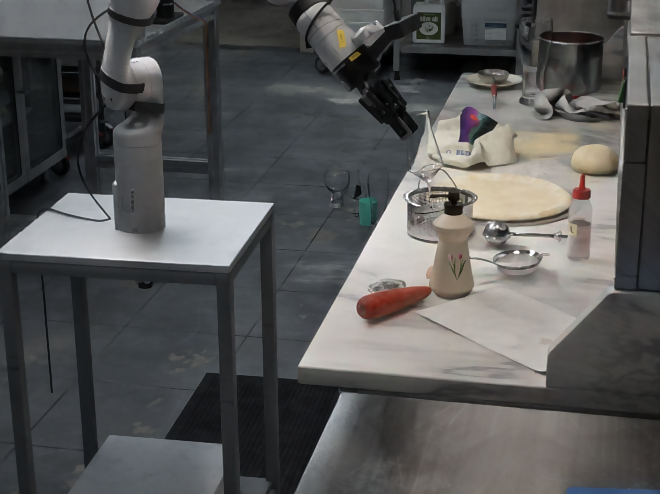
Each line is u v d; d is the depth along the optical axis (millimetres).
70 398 3838
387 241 2459
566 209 2606
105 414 3741
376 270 2317
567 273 2298
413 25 2250
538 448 1706
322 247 5045
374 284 2252
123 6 2378
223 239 2530
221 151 5345
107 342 4213
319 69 7960
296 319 4382
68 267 2456
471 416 1791
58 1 4350
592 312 1824
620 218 1783
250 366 4038
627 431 1748
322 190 5731
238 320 4377
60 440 3597
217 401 3803
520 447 1708
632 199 1771
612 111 3281
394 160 6166
